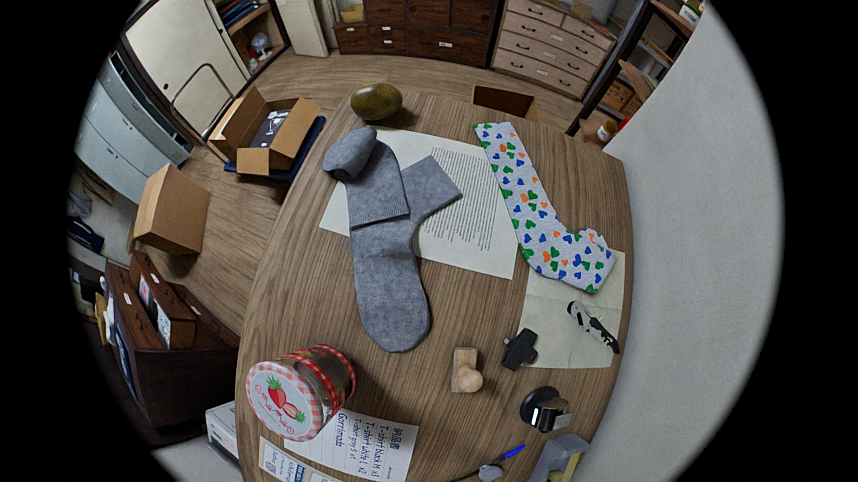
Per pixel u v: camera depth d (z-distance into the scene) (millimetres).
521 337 254
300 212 329
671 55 732
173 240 823
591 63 1187
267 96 1626
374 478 180
